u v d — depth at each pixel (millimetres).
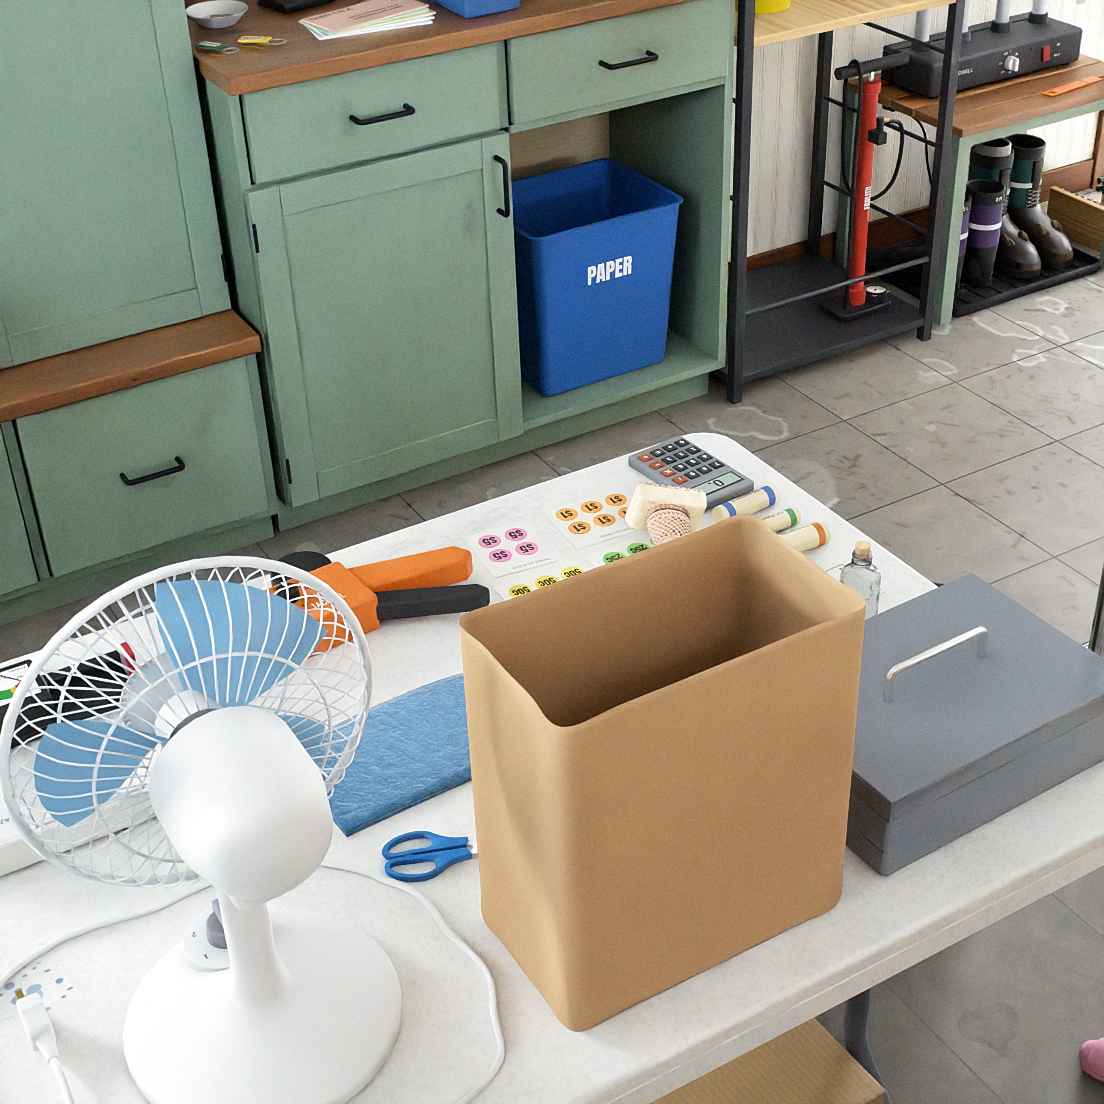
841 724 1244
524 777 1179
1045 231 4069
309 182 2817
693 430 3495
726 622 1353
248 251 2849
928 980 2247
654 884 1222
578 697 1302
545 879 1204
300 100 2744
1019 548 3095
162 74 2716
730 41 3148
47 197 2718
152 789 1089
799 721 1220
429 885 1396
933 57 3735
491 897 1323
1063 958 2272
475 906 1374
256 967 1225
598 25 2967
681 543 1280
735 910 1291
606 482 1920
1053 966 2261
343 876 1408
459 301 3093
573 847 1154
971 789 1394
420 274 3022
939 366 3696
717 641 1357
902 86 3806
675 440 1967
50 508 2861
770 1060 1765
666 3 2994
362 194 2879
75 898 1396
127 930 1364
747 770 1215
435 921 1362
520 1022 1273
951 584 1584
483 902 1339
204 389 2905
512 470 3384
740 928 1305
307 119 2766
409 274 3010
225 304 2966
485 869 1312
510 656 1243
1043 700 1437
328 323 2971
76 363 2828
